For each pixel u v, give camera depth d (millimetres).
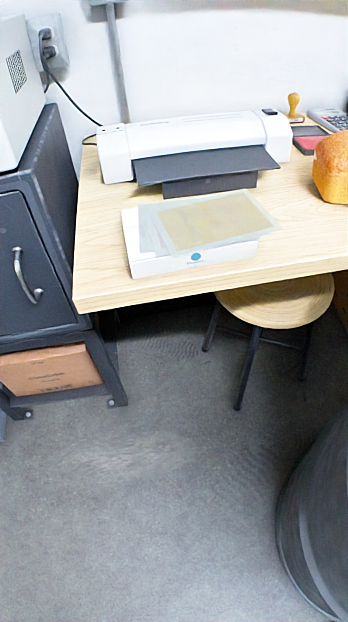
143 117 769
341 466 490
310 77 732
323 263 448
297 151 649
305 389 1091
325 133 702
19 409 1072
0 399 955
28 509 893
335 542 455
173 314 1339
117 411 1094
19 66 483
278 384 1113
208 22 613
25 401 1012
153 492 919
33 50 569
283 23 623
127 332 1299
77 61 640
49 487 938
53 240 564
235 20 614
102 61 650
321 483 567
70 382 996
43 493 926
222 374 1156
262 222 444
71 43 607
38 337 758
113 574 771
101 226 518
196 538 827
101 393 1018
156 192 570
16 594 726
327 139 489
